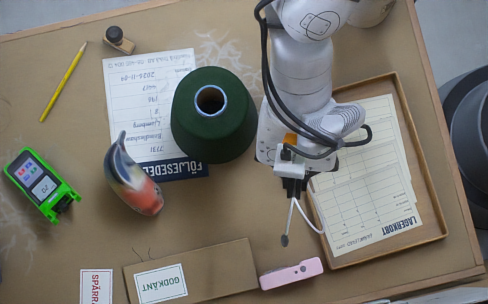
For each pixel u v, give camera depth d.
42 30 1.507
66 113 1.488
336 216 1.459
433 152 1.478
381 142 1.474
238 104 1.322
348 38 1.503
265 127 1.122
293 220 1.464
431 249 1.458
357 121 1.068
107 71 1.496
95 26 1.507
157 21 1.508
